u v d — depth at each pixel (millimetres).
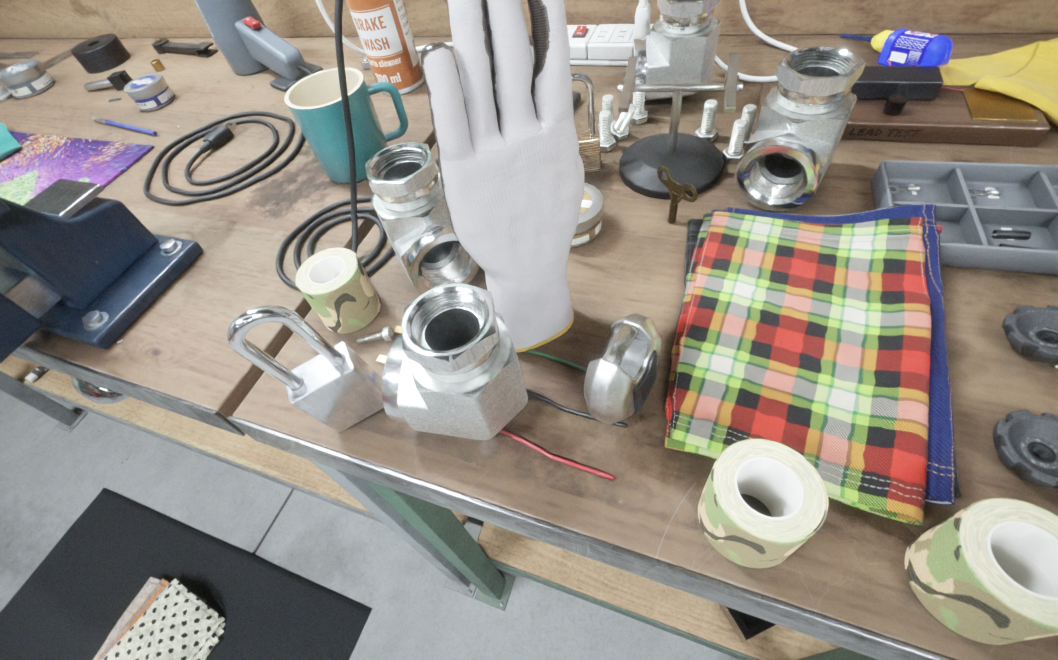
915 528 262
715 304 351
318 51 797
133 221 481
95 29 1004
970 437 286
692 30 476
